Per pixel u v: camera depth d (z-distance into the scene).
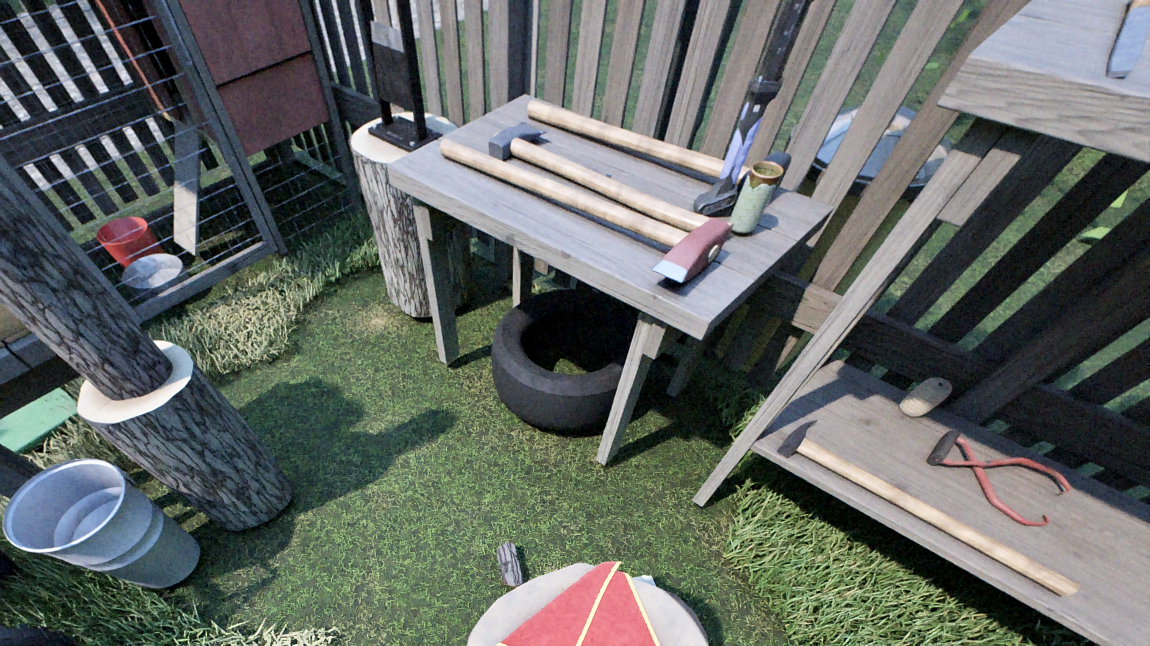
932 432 0.935
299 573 1.147
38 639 0.879
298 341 1.527
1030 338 0.853
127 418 0.790
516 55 1.079
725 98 0.909
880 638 0.997
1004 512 0.844
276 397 1.416
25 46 1.371
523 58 1.097
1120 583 0.783
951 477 0.885
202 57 1.220
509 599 0.711
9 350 0.803
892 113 0.779
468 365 1.464
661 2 0.873
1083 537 0.823
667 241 0.776
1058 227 0.747
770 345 1.194
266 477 1.092
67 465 0.920
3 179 0.571
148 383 0.804
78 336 0.696
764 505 1.132
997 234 0.796
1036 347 0.819
